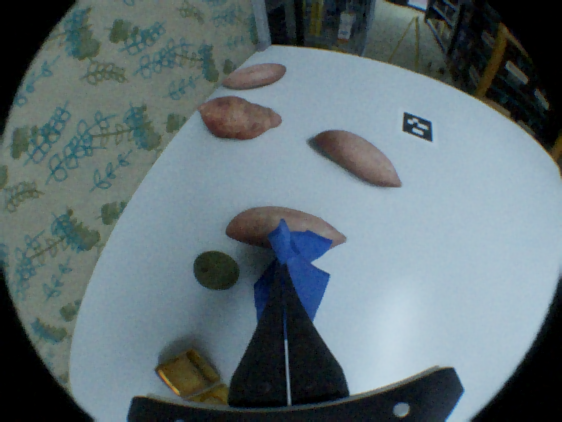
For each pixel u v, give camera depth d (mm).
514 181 293
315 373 67
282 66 446
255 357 80
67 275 240
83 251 275
